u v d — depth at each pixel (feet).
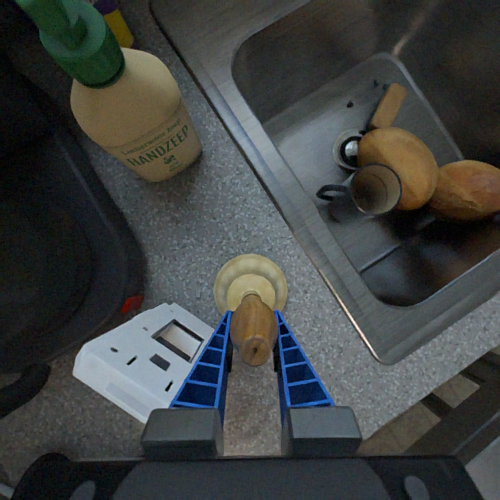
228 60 0.830
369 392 0.811
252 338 0.288
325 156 1.411
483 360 1.059
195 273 0.804
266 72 1.052
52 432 0.767
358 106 1.430
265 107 1.279
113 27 0.692
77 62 0.374
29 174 0.657
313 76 1.281
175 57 0.830
